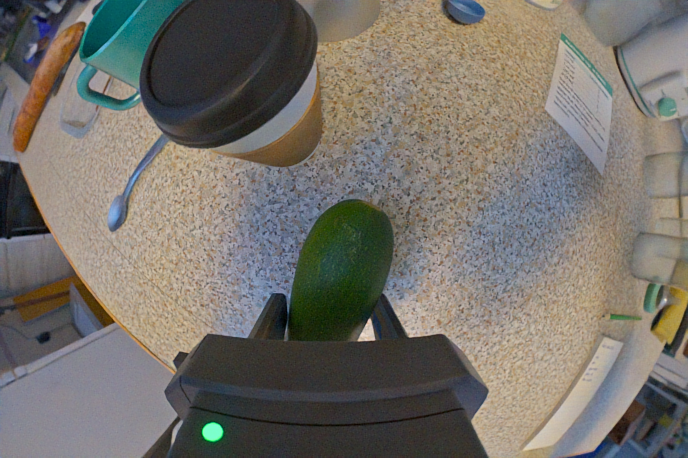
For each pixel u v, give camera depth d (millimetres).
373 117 151
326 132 152
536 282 152
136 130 156
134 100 129
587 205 148
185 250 158
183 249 158
